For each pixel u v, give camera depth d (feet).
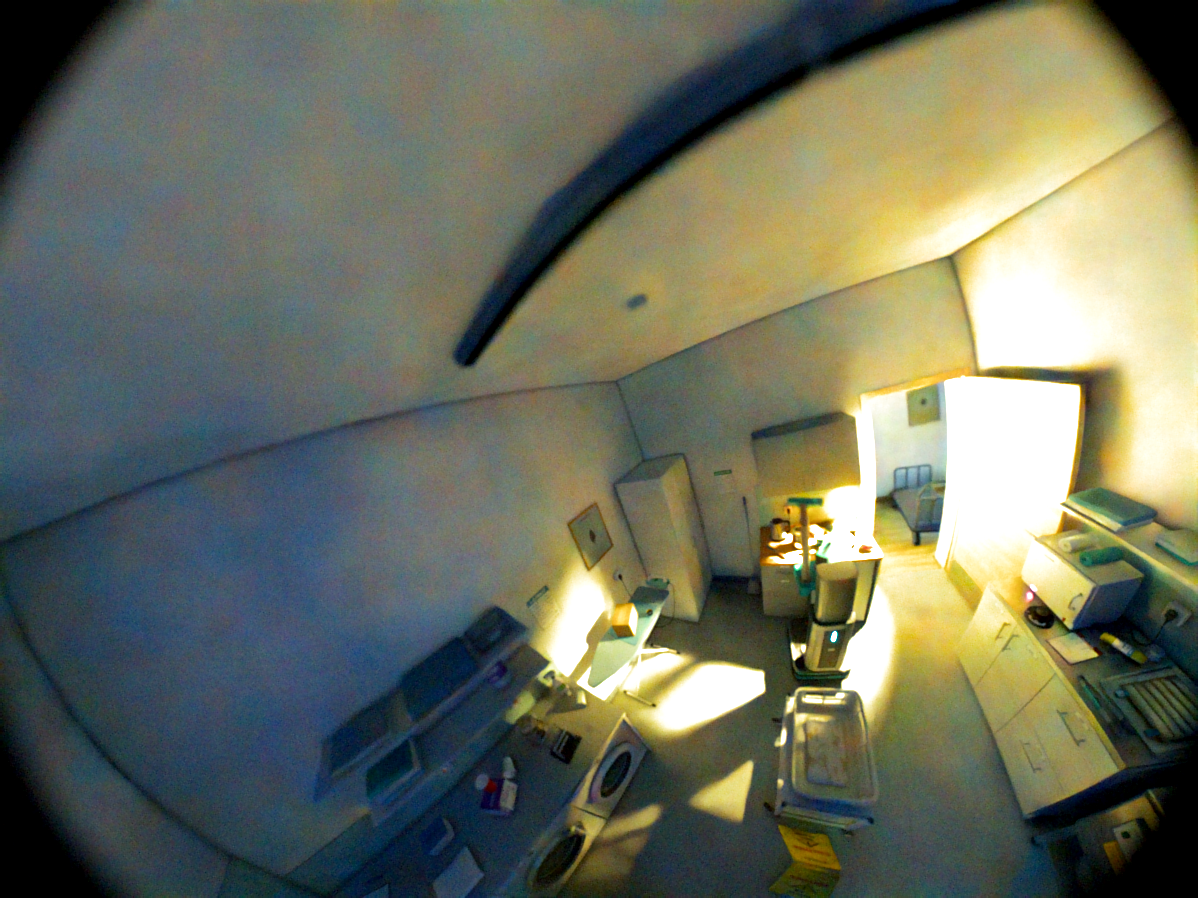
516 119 0.499
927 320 2.650
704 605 8.079
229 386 0.724
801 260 2.386
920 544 4.607
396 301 1.295
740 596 7.687
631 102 0.508
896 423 6.572
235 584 1.016
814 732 1.850
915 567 4.151
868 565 3.849
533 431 5.631
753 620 6.391
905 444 6.459
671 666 6.022
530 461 5.399
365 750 1.095
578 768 2.263
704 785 2.426
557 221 1.149
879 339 3.648
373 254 0.837
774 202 1.267
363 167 0.400
